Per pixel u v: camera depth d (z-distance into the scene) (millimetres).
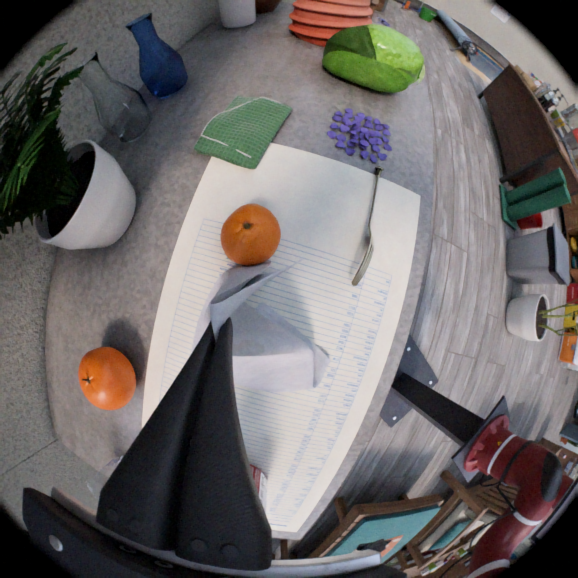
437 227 1076
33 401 188
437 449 1047
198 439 56
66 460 241
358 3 134
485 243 1088
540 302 809
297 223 244
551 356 1106
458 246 1078
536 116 480
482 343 1071
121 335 236
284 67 252
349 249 245
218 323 100
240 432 68
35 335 210
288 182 245
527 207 851
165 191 242
